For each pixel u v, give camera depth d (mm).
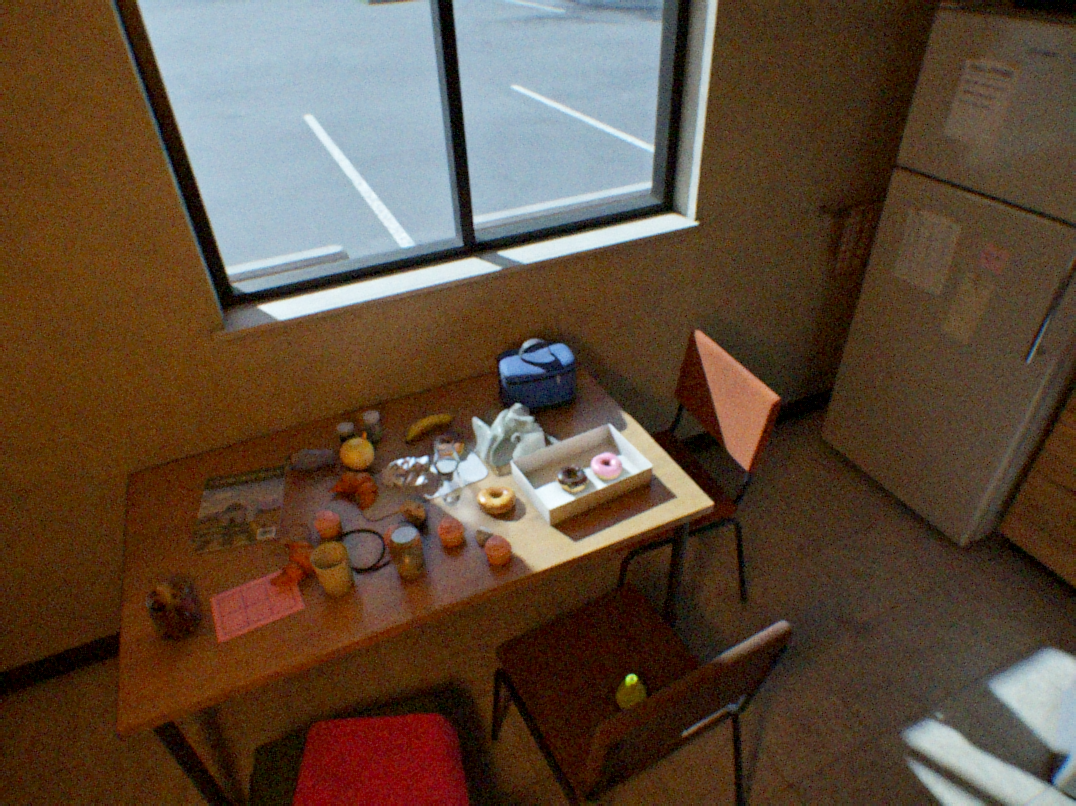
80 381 1710
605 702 1546
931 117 2048
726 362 1979
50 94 1375
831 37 2073
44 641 2086
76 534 1935
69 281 1577
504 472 1778
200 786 1485
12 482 1777
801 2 1966
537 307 2171
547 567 1519
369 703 2061
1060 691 1990
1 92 1340
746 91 2054
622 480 1656
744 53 1981
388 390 2109
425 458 1769
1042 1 1823
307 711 2048
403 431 1936
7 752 1976
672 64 2048
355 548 1587
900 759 1858
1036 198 1837
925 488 2464
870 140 2369
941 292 2185
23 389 1663
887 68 2227
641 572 2420
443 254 2072
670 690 1160
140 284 1645
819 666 2095
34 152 1416
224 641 1396
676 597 1888
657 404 2661
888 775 1825
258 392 1931
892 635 2170
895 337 2402
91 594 2065
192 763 1434
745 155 2183
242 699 2087
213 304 1745
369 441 1906
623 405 2584
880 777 1822
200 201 1714
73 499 1874
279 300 1908
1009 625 2178
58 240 1522
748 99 2072
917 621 2207
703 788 1822
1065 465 2075
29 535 1877
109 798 1861
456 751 1504
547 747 1504
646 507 1654
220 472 1825
